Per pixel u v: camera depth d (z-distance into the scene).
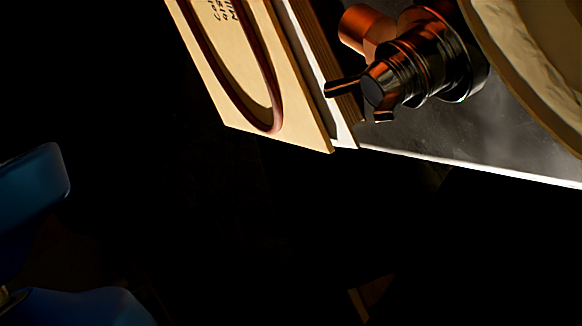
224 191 1.597
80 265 3.640
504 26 0.275
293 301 1.714
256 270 1.682
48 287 3.586
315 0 0.411
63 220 3.066
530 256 0.659
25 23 1.887
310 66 0.425
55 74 1.966
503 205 0.713
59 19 1.620
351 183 1.624
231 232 1.634
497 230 0.696
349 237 1.613
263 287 1.703
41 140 2.369
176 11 0.538
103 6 1.543
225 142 1.553
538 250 0.659
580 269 0.617
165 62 1.515
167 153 1.596
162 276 1.787
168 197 1.636
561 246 0.646
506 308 0.639
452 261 0.736
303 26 0.412
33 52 1.916
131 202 1.762
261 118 0.510
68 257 3.611
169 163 1.602
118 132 1.642
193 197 1.632
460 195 0.760
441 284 0.728
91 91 1.619
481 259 0.683
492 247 0.685
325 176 1.586
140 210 1.736
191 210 1.658
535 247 0.662
